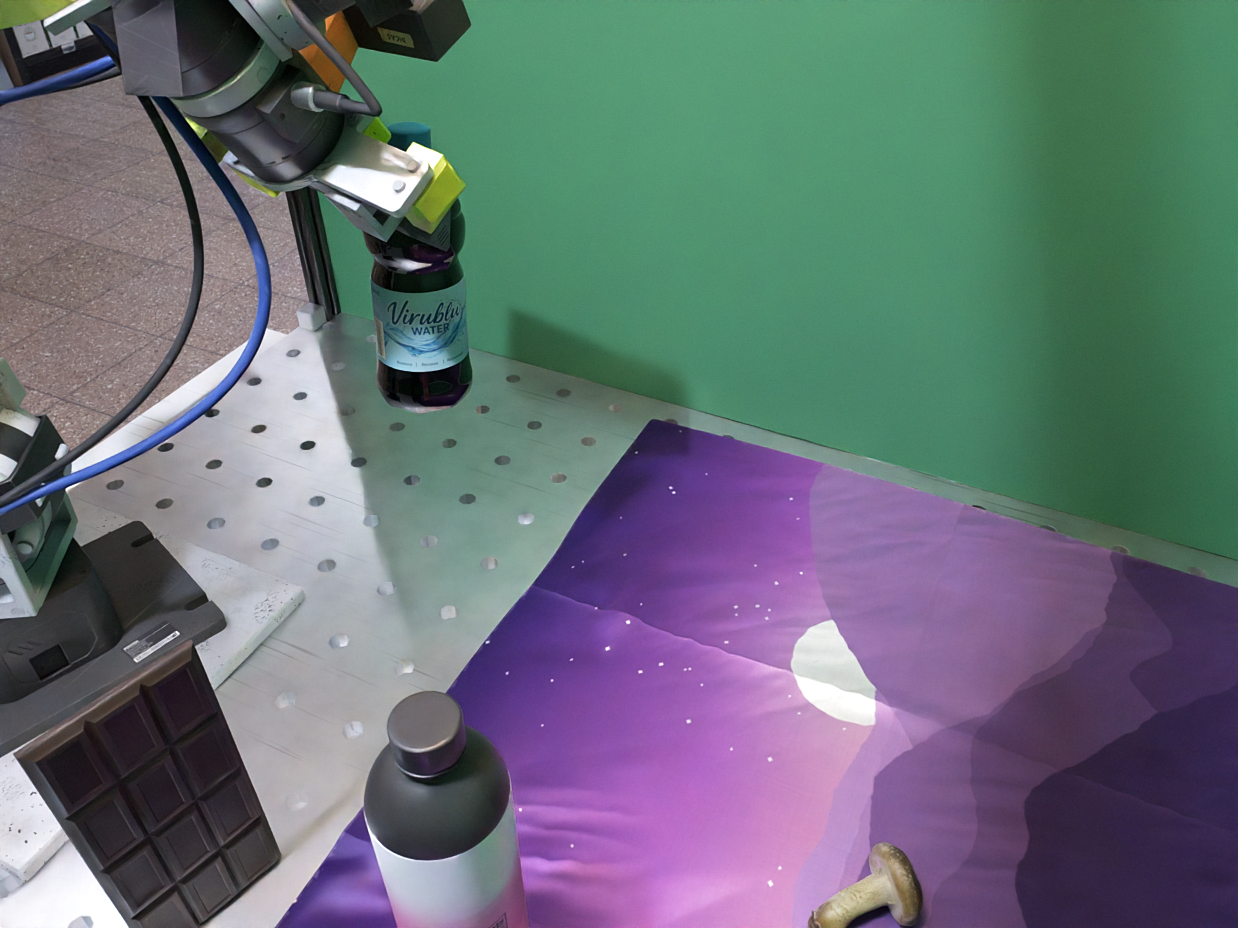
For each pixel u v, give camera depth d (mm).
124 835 420
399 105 781
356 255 897
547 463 773
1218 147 556
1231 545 691
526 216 790
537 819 534
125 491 742
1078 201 605
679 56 661
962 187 630
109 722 388
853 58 614
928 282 677
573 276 805
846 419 770
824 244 694
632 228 754
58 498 539
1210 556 700
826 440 790
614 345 828
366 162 449
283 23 382
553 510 731
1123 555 698
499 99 739
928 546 704
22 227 3097
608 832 529
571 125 726
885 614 653
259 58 406
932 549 701
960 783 554
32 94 489
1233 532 685
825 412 775
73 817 395
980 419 720
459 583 672
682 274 759
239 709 589
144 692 397
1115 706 596
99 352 2541
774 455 783
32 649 559
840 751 570
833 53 617
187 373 2470
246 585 652
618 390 852
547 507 733
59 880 505
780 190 685
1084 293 635
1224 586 676
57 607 558
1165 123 561
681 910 496
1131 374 652
